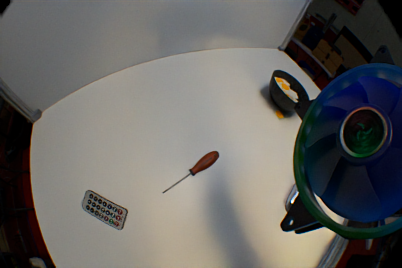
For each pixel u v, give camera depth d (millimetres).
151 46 377
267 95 429
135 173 269
